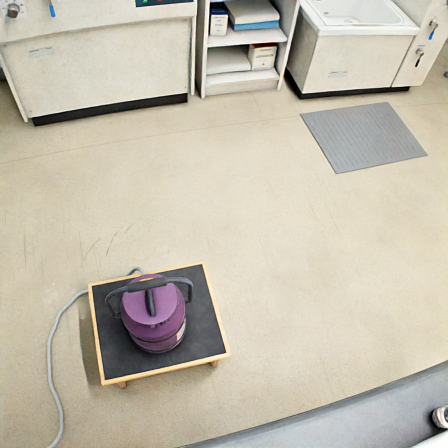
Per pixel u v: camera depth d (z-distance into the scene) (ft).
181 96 6.703
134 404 4.286
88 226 5.428
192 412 4.292
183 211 5.666
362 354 4.766
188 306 4.125
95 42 5.224
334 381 4.574
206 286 4.256
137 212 5.603
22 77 5.331
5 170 5.834
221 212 5.704
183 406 4.319
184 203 5.738
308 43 6.155
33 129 6.311
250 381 4.519
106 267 5.132
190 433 4.171
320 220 5.758
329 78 6.639
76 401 4.240
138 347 3.805
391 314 5.068
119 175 5.920
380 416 2.507
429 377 2.666
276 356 4.694
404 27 5.916
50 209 5.526
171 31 5.415
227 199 5.828
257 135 6.549
